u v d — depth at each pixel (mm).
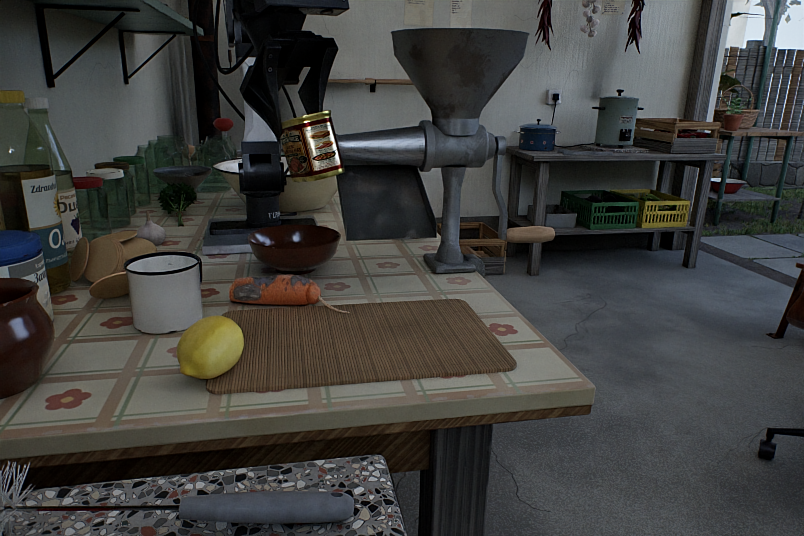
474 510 715
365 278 921
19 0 1142
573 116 3704
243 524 382
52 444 512
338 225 1252
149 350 666
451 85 842
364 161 958
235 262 989
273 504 371
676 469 1725
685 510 1559
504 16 3438
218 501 368
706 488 1646
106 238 870
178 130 2859
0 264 655
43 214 794
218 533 374
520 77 3565
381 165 963
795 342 2602
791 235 4475
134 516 387
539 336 723
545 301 3033
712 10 3557
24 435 507
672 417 1995
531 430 1905
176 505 370
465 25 3410
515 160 3602
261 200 1096
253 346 671
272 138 1070
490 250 3638
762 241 4285
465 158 911
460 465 691
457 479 696
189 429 533
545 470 1709
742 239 4330
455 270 951
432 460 693
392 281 910
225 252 1031
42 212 792
